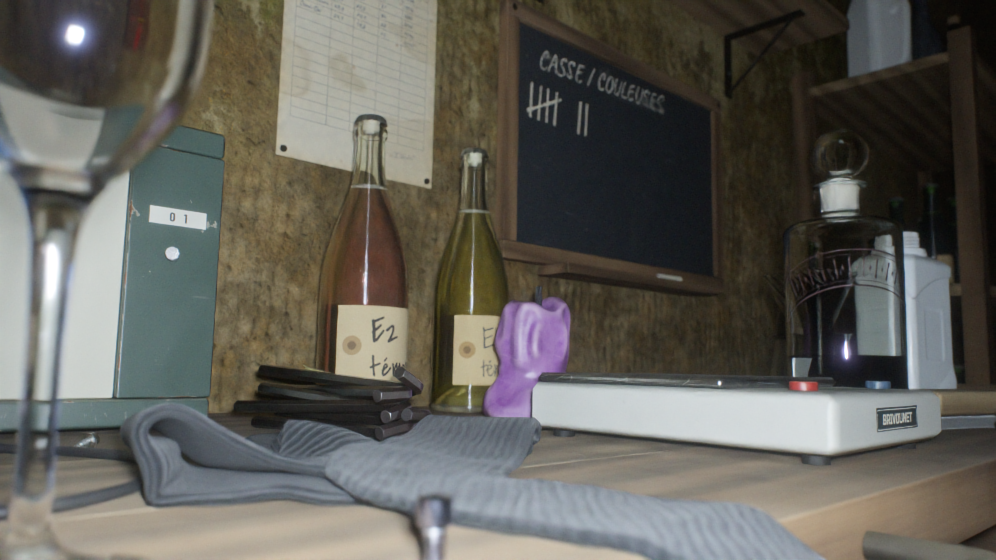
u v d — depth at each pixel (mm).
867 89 1573
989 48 2816
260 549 201
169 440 284
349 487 258
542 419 538
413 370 887
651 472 364
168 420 277
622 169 1184
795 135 1639
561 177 1080
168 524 229
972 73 1392
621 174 1181
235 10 763
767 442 412
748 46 1512
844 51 1896
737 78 1494
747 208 1481
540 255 1025
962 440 565
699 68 1398
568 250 1079
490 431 402
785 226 1592
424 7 936
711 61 1429
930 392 504
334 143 831
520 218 1014
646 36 1281
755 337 1466
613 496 262
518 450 382
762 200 1528
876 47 1620
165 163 527
